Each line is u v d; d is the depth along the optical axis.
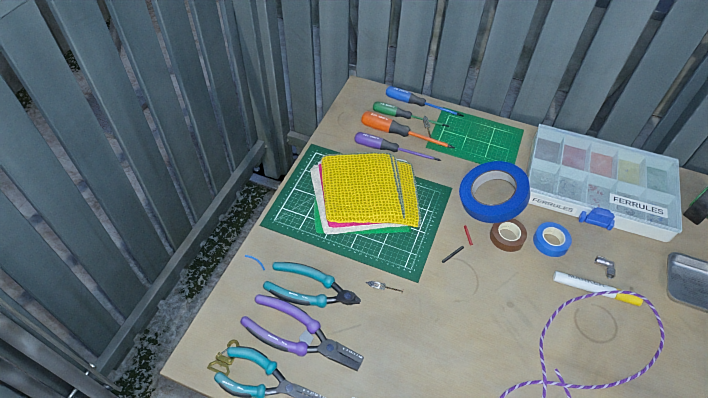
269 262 0.843
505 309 0.800
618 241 0.886
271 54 1.512
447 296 0.812
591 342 0.770
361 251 0.857
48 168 0.966
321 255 0.854
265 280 0.822
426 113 1.077
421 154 0.987
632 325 0.788
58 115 0.948
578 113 1.328
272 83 1.605
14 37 0.815
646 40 2.049
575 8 1.126
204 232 1.592
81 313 1.193
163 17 1.138
